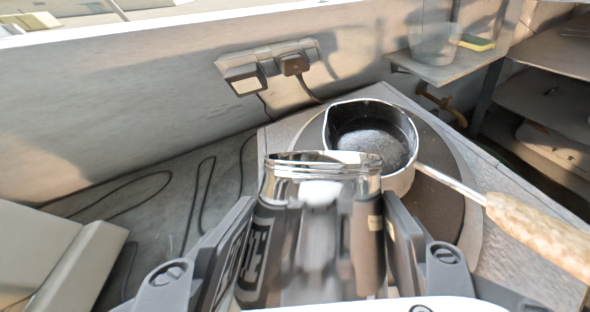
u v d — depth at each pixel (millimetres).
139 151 297
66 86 227
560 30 798
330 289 57
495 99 711
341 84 458
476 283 52
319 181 79
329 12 361
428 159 202
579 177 617
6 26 241
